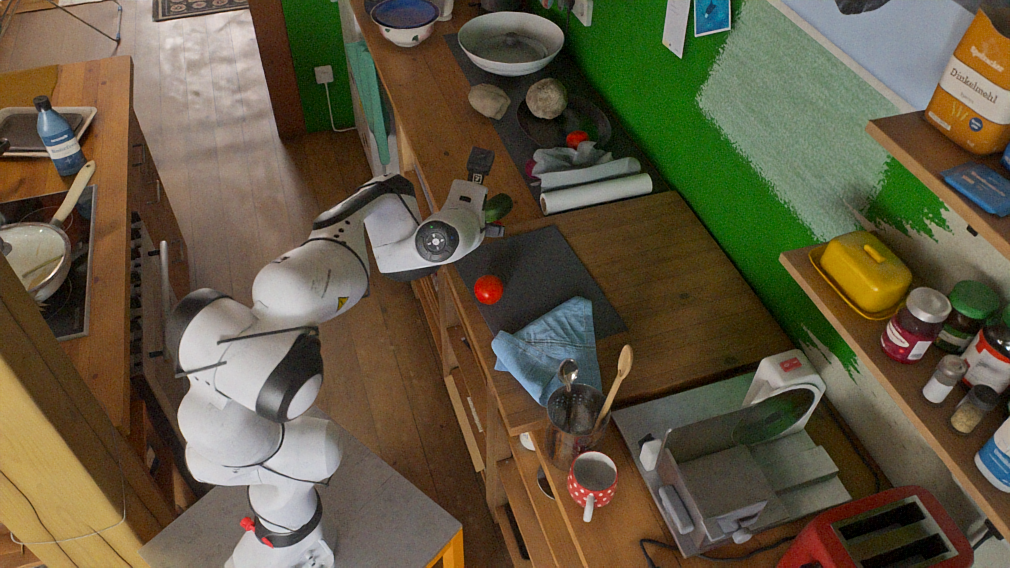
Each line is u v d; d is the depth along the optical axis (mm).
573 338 1624
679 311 1697
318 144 3740
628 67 2124
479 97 2226
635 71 2089
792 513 1373
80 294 1794
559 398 1443
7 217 1981
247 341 934
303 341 953
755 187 1663
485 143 2175
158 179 2769
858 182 1350
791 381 1325
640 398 1555
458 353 2348
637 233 1875
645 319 1679
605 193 1953
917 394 1088
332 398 2693
